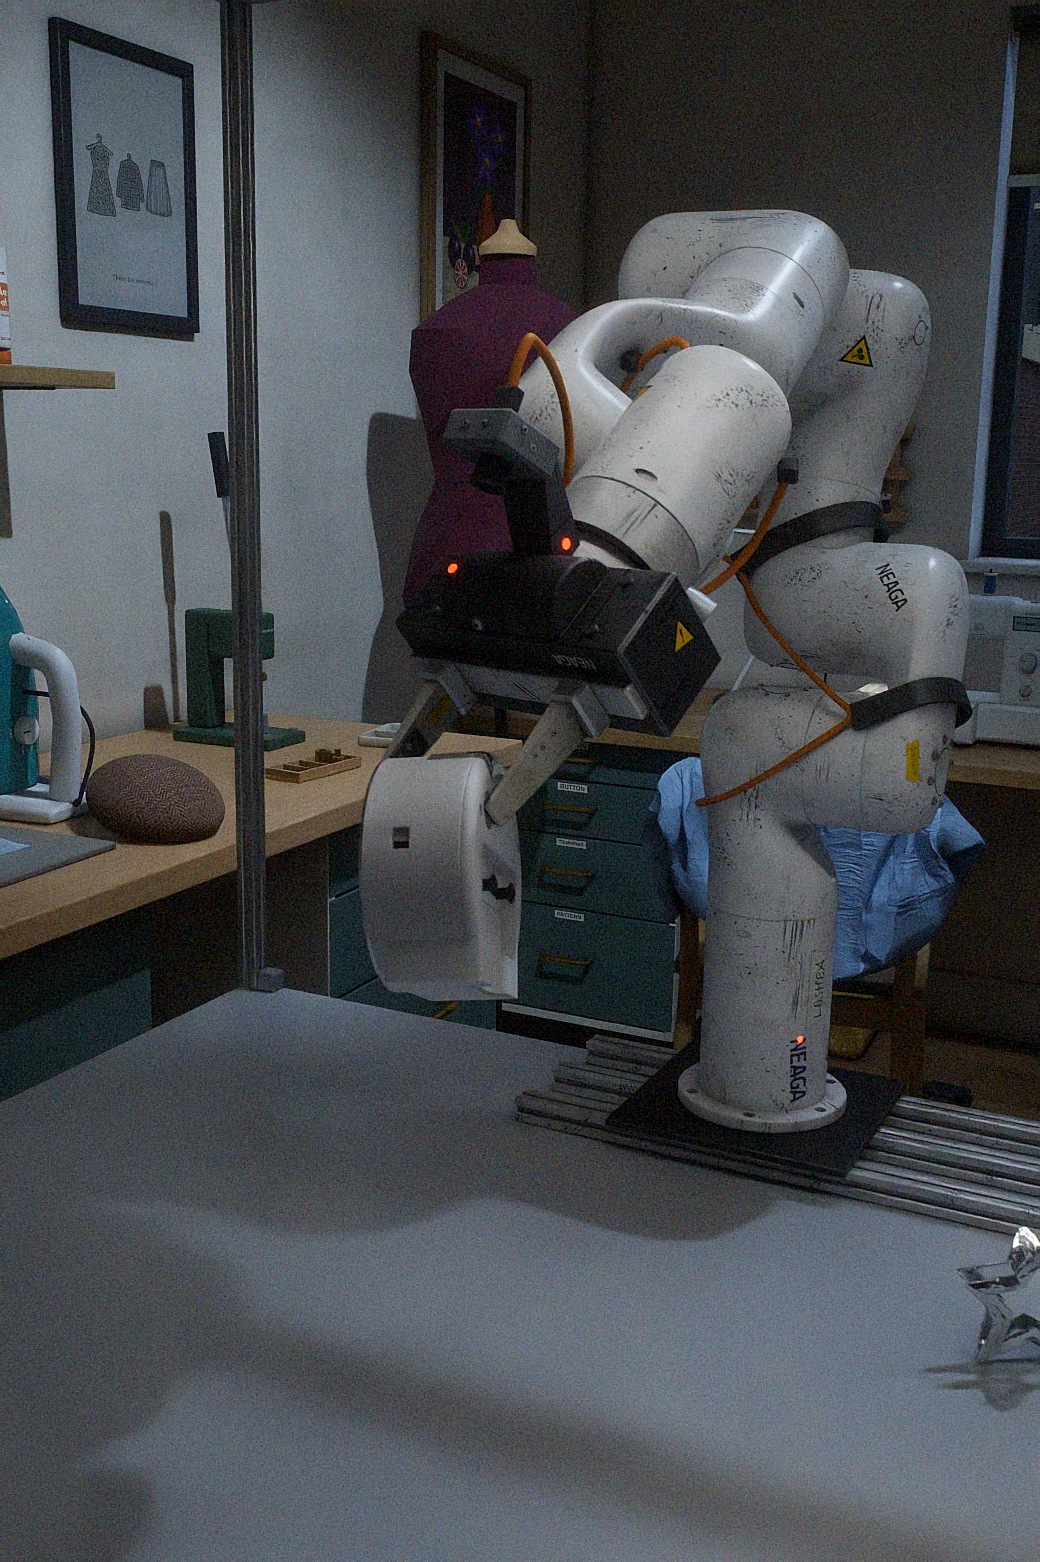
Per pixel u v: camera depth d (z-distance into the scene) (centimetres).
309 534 287.7
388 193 299.1
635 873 337.0
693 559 71.9
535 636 67.4
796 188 355.3
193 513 257.0
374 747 240.1
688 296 93.0
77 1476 78.6
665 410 73.0
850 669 110.8
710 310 87.8
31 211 218.2
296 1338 91.0
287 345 275.3
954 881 243.8
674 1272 99.1
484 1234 103.4
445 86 309.9
